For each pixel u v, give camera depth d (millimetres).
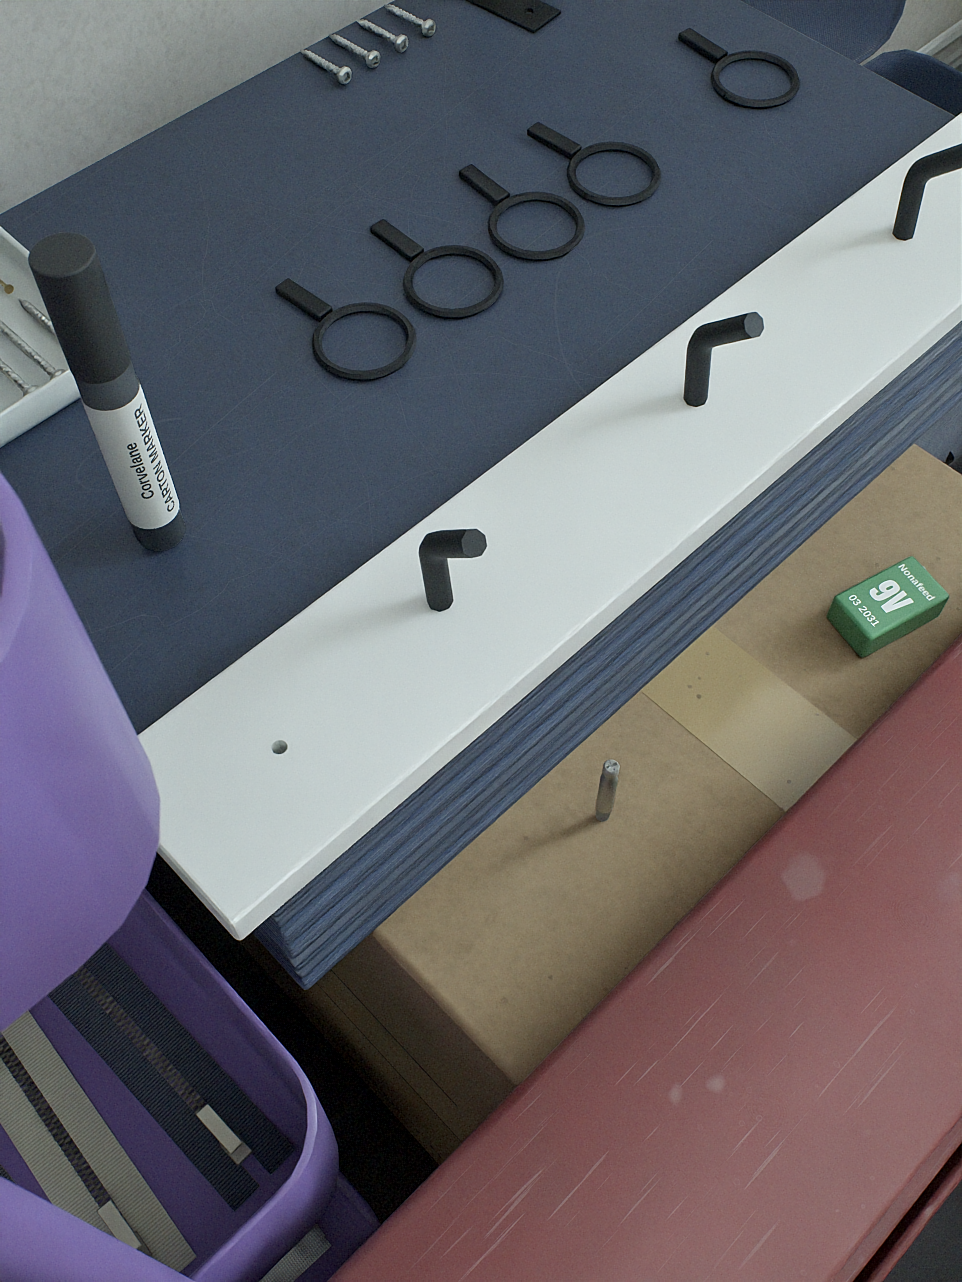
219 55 672
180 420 489
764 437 464
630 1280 389
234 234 545
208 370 503
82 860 187
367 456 480
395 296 525
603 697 522
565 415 470
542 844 516
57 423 488
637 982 446
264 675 410
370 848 437
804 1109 415
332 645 416
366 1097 866
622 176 566
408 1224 404
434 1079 613
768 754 538
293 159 572
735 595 567
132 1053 501
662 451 460
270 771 392
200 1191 475
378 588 428
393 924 498
